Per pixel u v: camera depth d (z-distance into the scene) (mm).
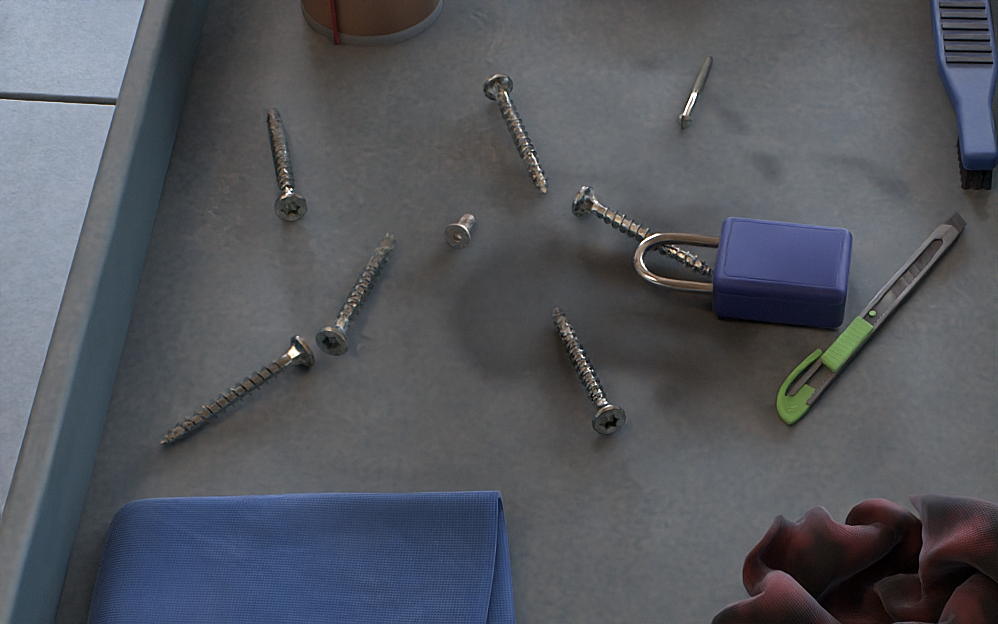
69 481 876
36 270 2095
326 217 1011
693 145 1052
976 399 960
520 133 1038
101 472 913
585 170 1038
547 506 913
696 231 1016
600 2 1115
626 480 923
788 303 969
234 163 1031
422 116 1056
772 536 869
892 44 1104
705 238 993
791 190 1036
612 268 999
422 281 989
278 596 864
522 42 1093
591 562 896
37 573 837
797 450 937
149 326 965
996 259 1013
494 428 937
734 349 972
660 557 899
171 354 955
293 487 913
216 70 1070
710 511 915
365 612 861
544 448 932
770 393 957
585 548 900
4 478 1938
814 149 1054
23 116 2226
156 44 1004
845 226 1022
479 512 886
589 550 900
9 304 2066
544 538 902
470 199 1023
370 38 1083
